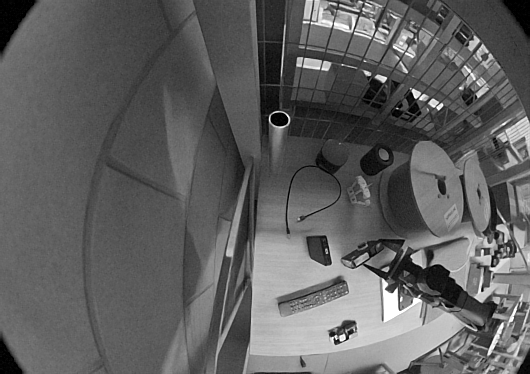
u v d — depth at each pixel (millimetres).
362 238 498
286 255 488
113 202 122
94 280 86
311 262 483
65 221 65
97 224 100
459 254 457
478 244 470
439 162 380
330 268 478
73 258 68
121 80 101
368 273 472
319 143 571
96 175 98
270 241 497
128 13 63
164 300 199
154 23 105
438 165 377
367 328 424
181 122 242
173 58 172
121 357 81
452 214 340
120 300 113
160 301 188
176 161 245
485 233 413
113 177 120
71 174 71
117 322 99
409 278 309
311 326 434
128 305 123
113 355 72
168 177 226
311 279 471
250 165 589
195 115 288
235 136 497
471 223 500
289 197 527
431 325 997
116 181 125
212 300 423
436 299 261
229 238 364
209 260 416
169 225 233
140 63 117
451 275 439
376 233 501
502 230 529
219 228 509
